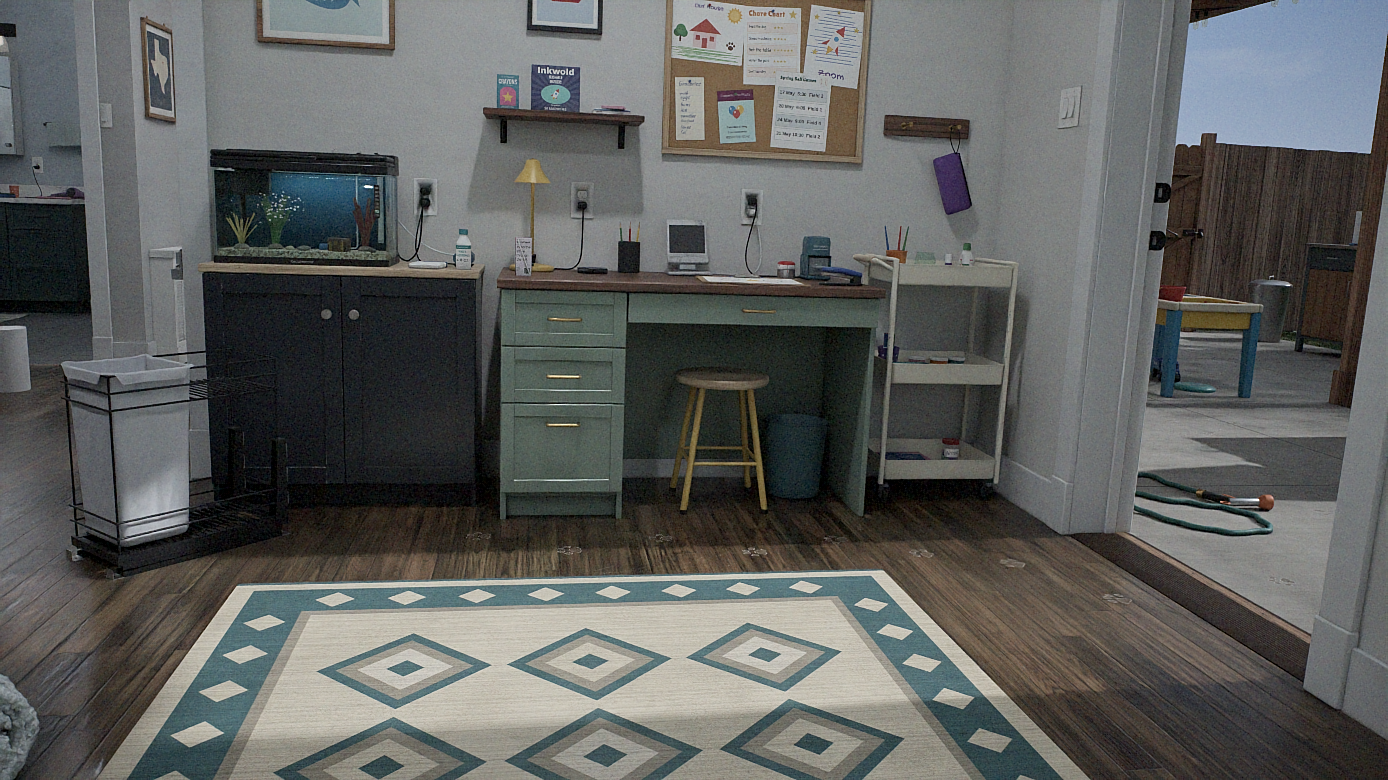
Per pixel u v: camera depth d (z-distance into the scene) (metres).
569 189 3.521
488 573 2.705
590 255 3.573
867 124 3.643
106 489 2.574
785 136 3.591
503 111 3.259
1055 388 3.334
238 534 2.816
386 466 3.203
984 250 3.798
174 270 3.406
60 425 4.159
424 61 3.372
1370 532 2.043
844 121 3.616
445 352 3.168
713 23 3.484
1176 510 3.570
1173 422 5.184
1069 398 3.207
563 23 3.408
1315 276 8.362
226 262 3.076
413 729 1.885
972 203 3.758
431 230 3.473
